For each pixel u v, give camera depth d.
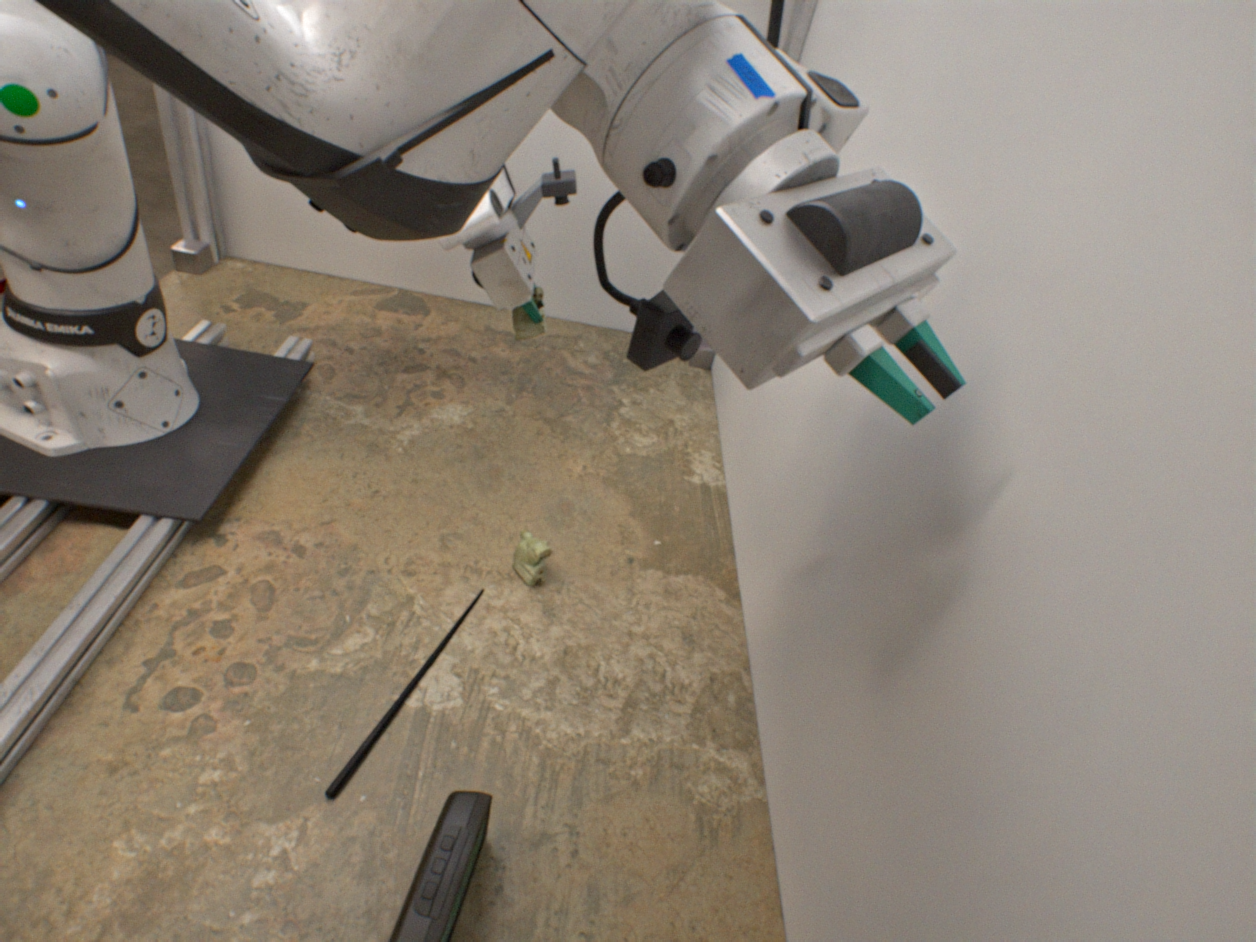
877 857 0.425
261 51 0.230
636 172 0.317
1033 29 0.409
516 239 0.794
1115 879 0.264
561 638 0.701
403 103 0.255
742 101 0.290
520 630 0.699
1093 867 0.274
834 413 0.606
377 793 0.556
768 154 0.295
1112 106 0.334
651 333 0.379
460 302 1.181
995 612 0.354
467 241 0.719
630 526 0.843
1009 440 0.366
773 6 0.325
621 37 0.293
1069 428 0.325
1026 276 0.375
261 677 0.612
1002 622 0.348
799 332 0.265
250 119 0.240
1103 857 0.271
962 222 0.449
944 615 0.397
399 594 0.705
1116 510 0.291
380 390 0.955
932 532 0.423
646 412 1.035
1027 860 0.308
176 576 0.673
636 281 1.159
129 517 0.716
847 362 0.294
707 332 0.292
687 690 0.682
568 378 1.066
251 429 0.793
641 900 0.533
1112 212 0.322
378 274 1.165
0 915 0.459
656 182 0.298
